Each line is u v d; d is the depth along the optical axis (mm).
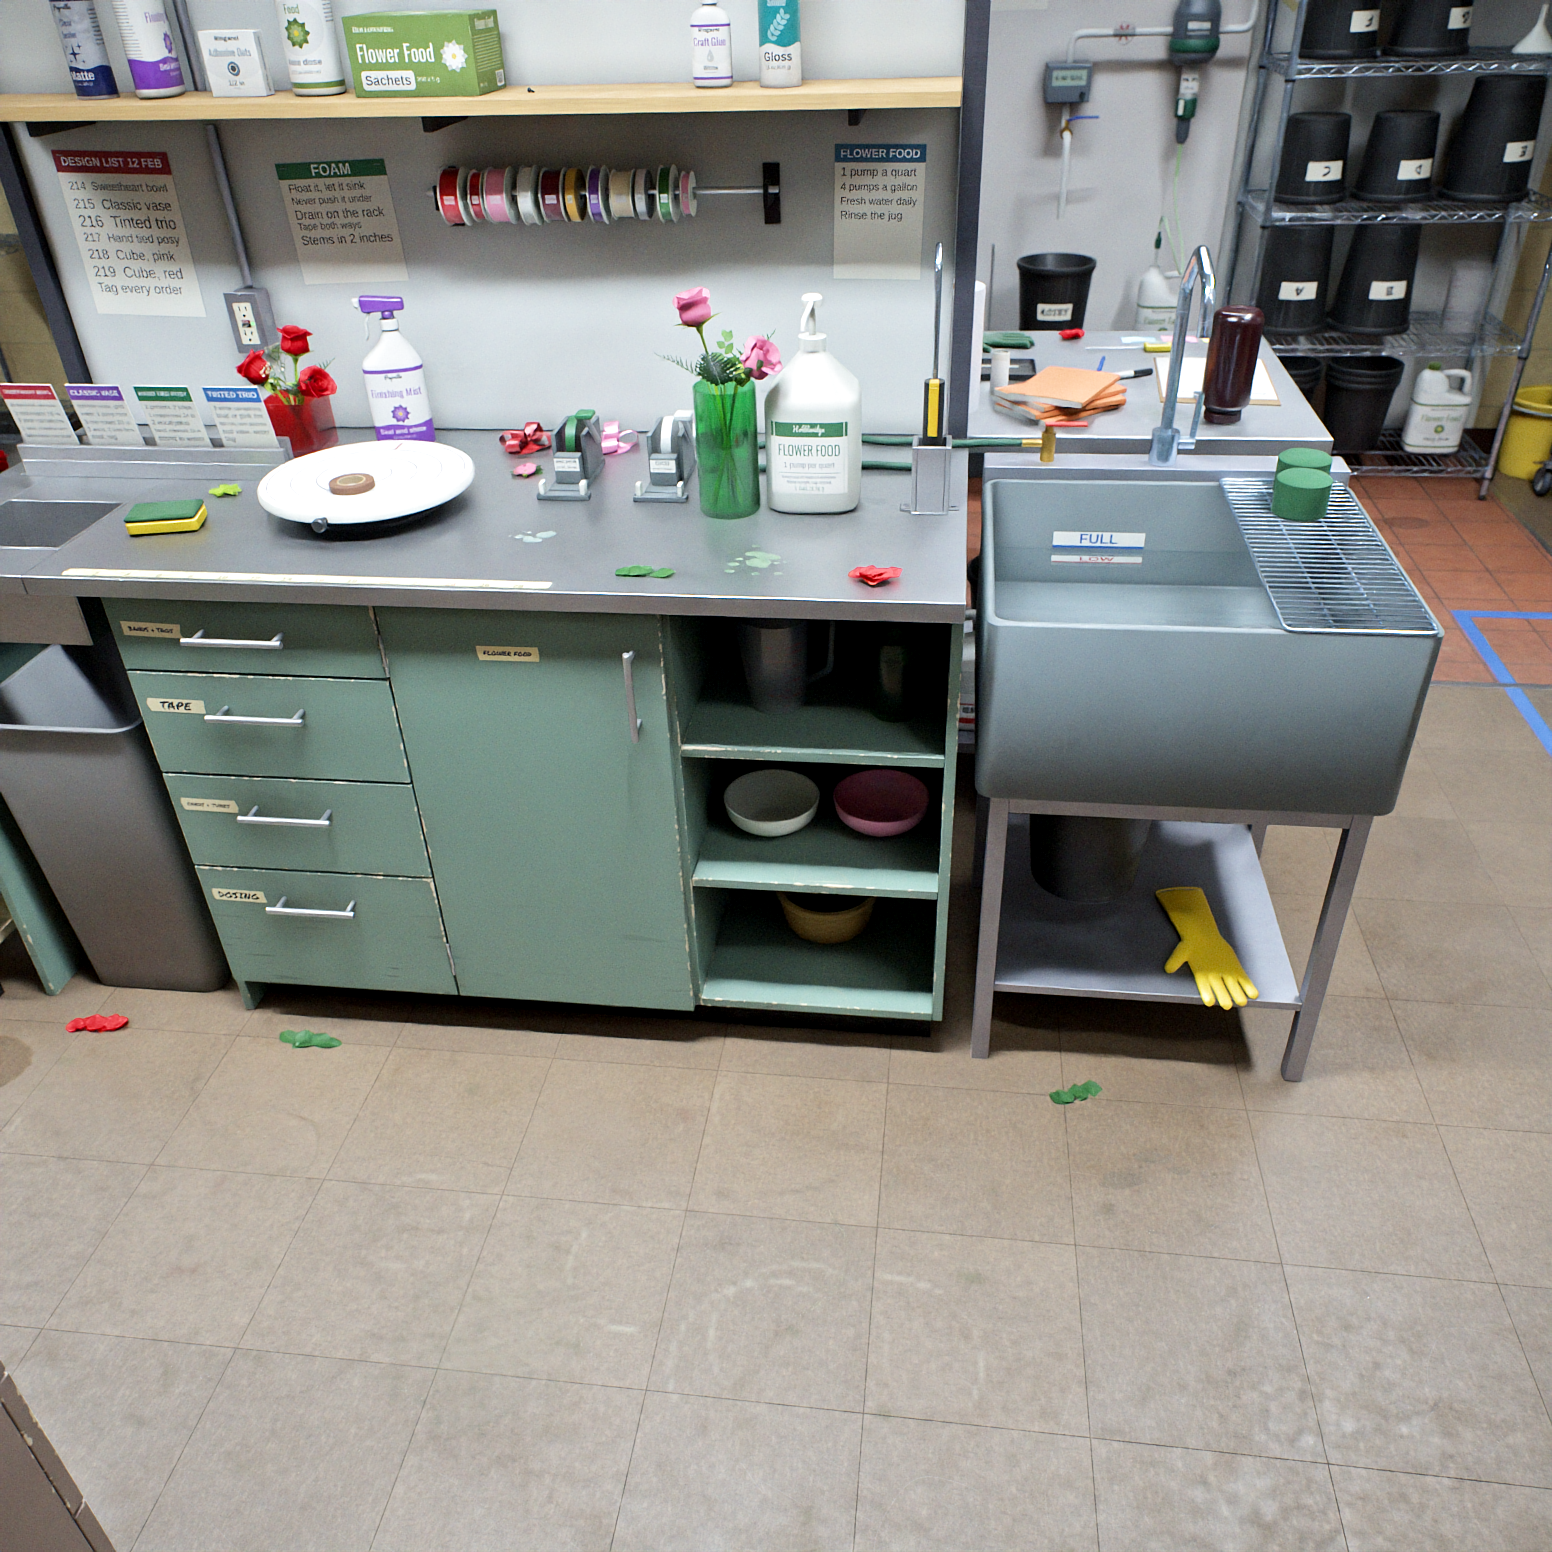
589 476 2206
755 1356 1854
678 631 1975
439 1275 1982
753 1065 2327
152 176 2300
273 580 1922
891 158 2131
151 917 2425
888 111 2094
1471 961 2501
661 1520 1668
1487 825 2867
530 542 2014
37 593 1977
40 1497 1094
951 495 2127
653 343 2348
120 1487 1727
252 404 2201
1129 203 4454
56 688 2440
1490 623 3667
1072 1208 2050
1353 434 4471
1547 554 4041
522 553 1980
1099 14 4165
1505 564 3990
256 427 2233
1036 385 2520
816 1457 1730
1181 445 2257
